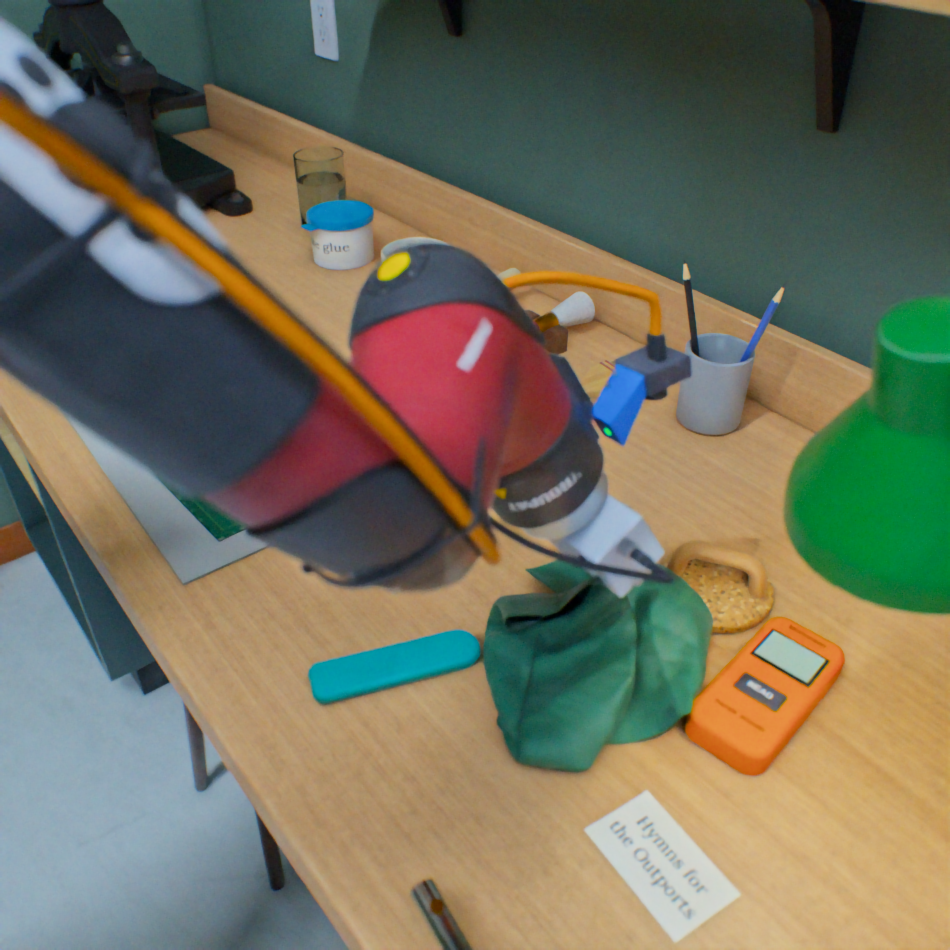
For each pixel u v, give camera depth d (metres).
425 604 0.749
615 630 0.674
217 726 0.648
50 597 2.020
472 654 0.690
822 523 0.436
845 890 0.544
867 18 0.769
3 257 0.257
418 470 0.344
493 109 1.213
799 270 0.928
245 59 1.732
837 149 0.841
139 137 1.348
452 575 0.399
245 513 0.346
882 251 0.845
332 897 0.544
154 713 1.758
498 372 0.436
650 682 0.662
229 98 1.780
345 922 0.534
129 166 0.271
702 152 0.968
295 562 0.790
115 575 0.777
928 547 0.400
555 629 0.660
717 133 0.943
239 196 1.473
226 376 0.300
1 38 0.254
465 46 1.208
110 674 1.697
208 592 0.760
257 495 0.334
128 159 0.271
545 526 0.551
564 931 0.526
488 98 1.212
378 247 1.363
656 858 0.563
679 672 0.658
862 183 0.835
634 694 0.662
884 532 0.410
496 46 1.160
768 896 0.542
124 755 1.677
